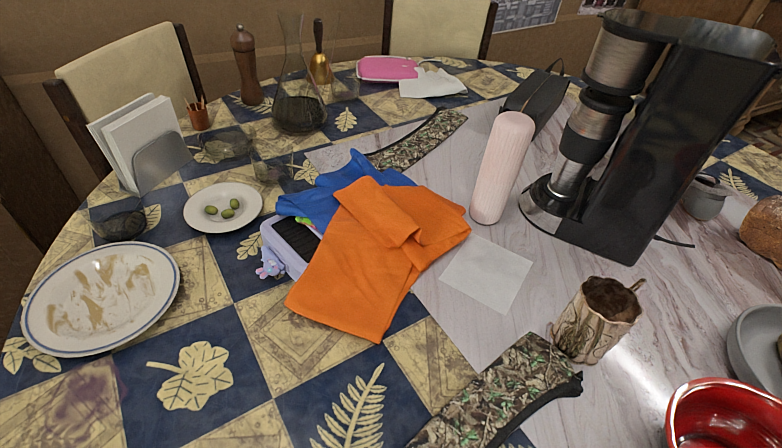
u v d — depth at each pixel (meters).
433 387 0.500
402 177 0.779
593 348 0.502
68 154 1.273
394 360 0.523
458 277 0.624
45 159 1.195
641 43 0.498
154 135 0.705
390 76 1.075
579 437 0.466
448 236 0.651
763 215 0.666
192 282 0.591
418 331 0.555
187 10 1.156
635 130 0.537
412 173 0.809
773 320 0.578
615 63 0.525
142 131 0.679
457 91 1.049
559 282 0.630
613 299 0.521
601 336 0.480
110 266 0.592
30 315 0.518
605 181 0.598
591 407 0.492
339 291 0.583
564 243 0.693
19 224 0.934
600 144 0.603
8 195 0.925
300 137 0.881
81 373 0.486
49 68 1.106
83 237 0.640
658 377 0.526
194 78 0.985
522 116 0.588
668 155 0.533
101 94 0.763
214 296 0.576
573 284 0.629
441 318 0.570
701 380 0.448
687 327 0.584
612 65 0.529
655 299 0.618
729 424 0.466
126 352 0.509
